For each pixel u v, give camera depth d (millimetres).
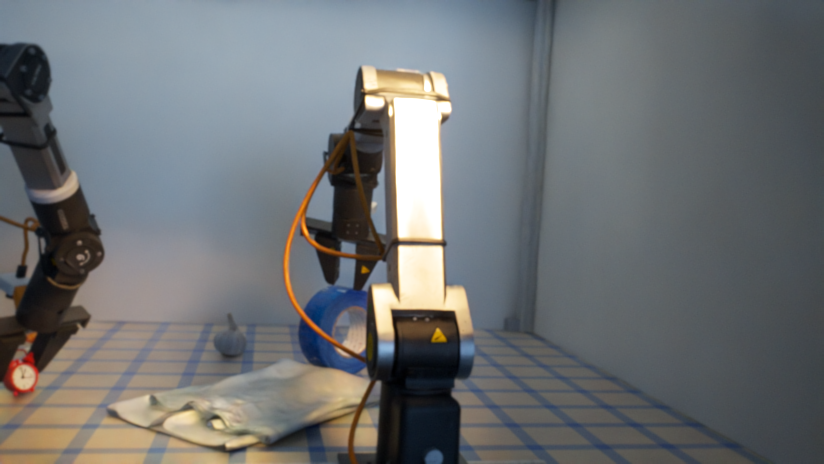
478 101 1687
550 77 1675
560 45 1626
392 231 729
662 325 1162
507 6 1687
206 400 946
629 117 1299
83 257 934
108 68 1542
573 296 1499
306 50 1612
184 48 1567
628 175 1293
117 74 1546
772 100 931
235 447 838
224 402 954
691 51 1116
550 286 1620
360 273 1161
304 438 896
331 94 1627
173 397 998
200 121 1581
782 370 892
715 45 1057
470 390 1164
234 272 1612
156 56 1558
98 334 1428
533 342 1591
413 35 1652
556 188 1612
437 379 698
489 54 1686
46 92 789
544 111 1686
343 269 1655
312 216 1636
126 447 833
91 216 960
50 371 1139
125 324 1541
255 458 822
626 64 1319
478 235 1706
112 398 1017
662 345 1160
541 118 1687
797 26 893
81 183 1546
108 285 1567
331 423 960
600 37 1429
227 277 1610
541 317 1664
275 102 1607
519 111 1706
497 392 1161
